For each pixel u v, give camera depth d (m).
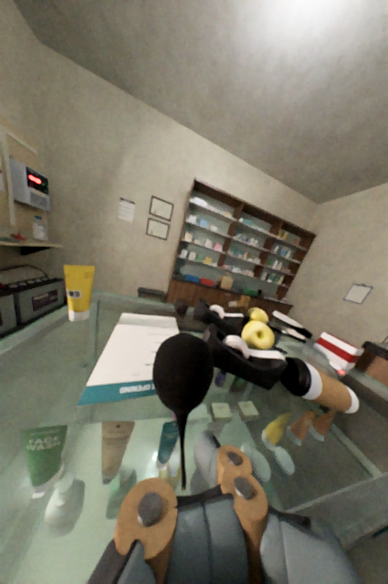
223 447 0.061
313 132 1.203
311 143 1.297
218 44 0.873
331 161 1.413
